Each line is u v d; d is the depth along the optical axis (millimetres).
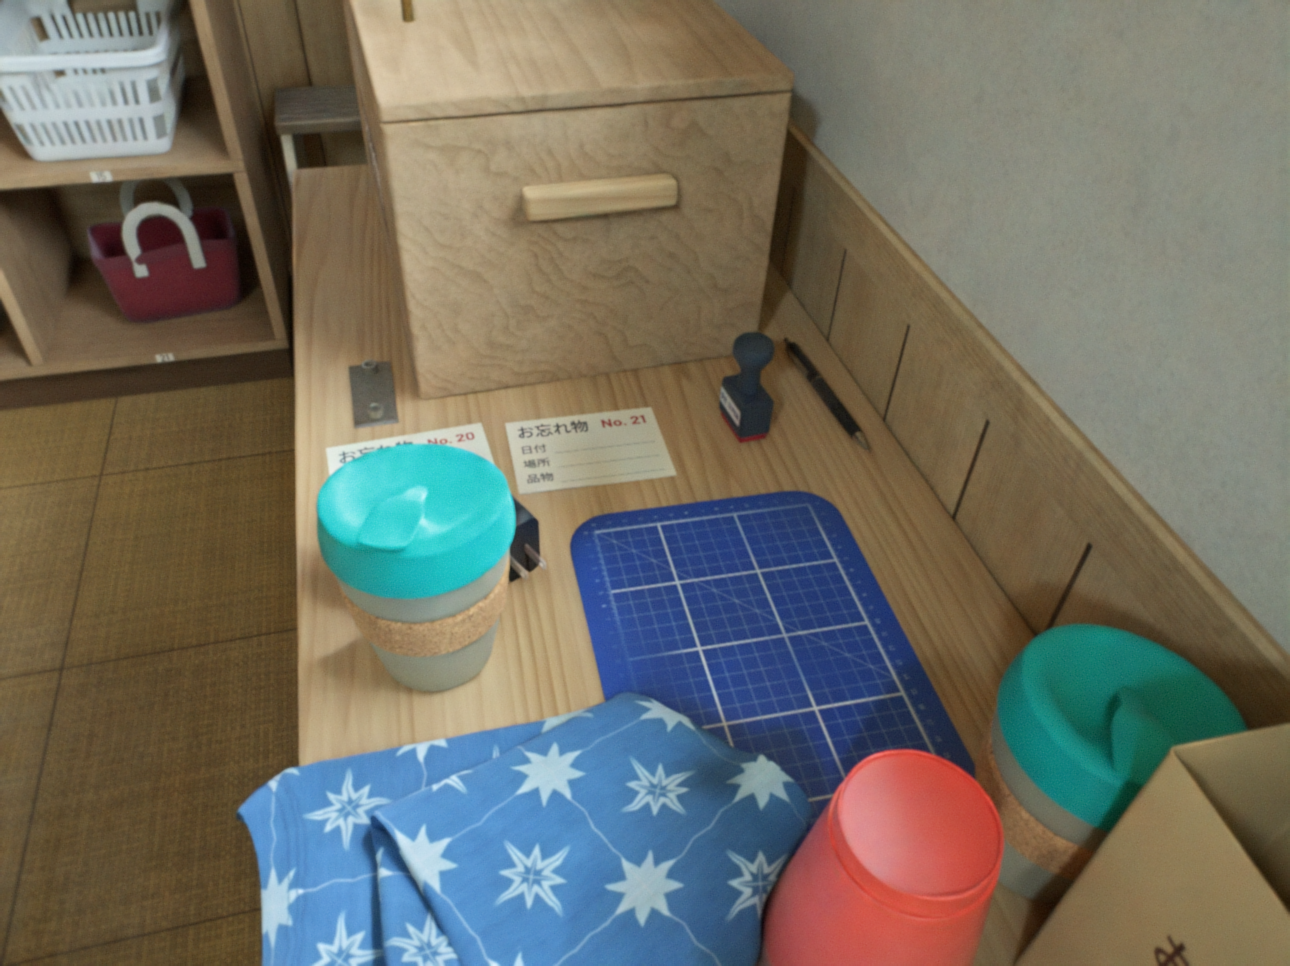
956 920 335
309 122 1831
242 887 1245
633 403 708
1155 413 450
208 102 1872
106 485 1778
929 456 655
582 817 445
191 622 1555
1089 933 364
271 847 452
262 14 1927
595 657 536
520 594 570
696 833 434
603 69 609
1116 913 346
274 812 461
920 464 668
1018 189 522
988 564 604
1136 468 467
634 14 690
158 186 2084
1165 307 434
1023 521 562
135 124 1643
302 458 651
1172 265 427
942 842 345
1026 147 511
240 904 1229
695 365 746
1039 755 375
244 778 1358
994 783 413
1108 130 452
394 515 436
